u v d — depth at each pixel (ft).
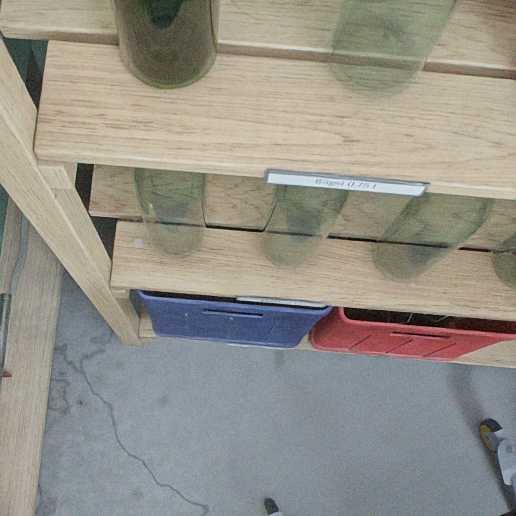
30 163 1.628
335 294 2.929
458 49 1.641
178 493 4.505
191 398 4.598
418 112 1.616
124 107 1.611
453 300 2.930
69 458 4.532
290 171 1.586
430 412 4.599
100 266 2.686
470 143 1.606
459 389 4.624
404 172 1.594
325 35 1.643
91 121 1.605
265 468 4.535
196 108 1.612
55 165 1.652
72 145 1.596
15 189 1.812
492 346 4.269
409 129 1.609
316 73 1.628
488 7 1.659
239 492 4.510
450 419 4.594
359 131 1.607
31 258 3.986
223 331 3.867
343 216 2.980
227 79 1.624
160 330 4.021
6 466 3.810
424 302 2.927
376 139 1.605
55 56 1.628
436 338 3.549
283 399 4.603
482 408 4.606
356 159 1.597
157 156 1.593
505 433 4.319
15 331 3.922
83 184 4.811
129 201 2.981
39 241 4.002
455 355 4.003
